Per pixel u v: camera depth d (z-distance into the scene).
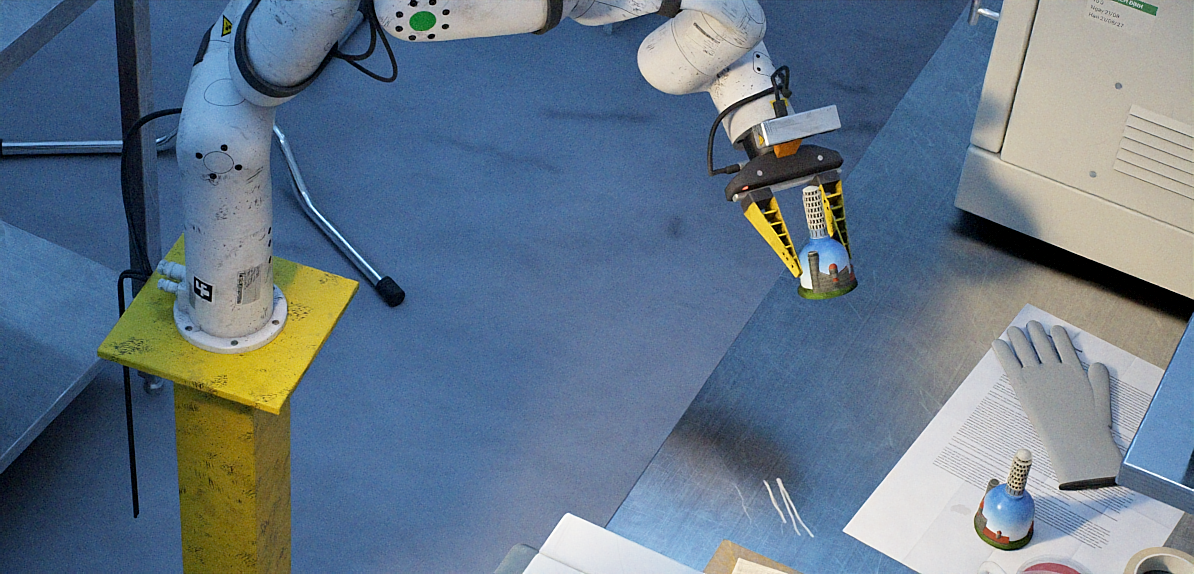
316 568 3.562
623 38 4.580
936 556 2.472
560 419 3.831
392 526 3.636
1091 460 2.575
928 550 2.477
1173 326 2.763
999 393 2.656
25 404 3.478
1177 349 1.982
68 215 4.078
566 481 3.735
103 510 3.607
